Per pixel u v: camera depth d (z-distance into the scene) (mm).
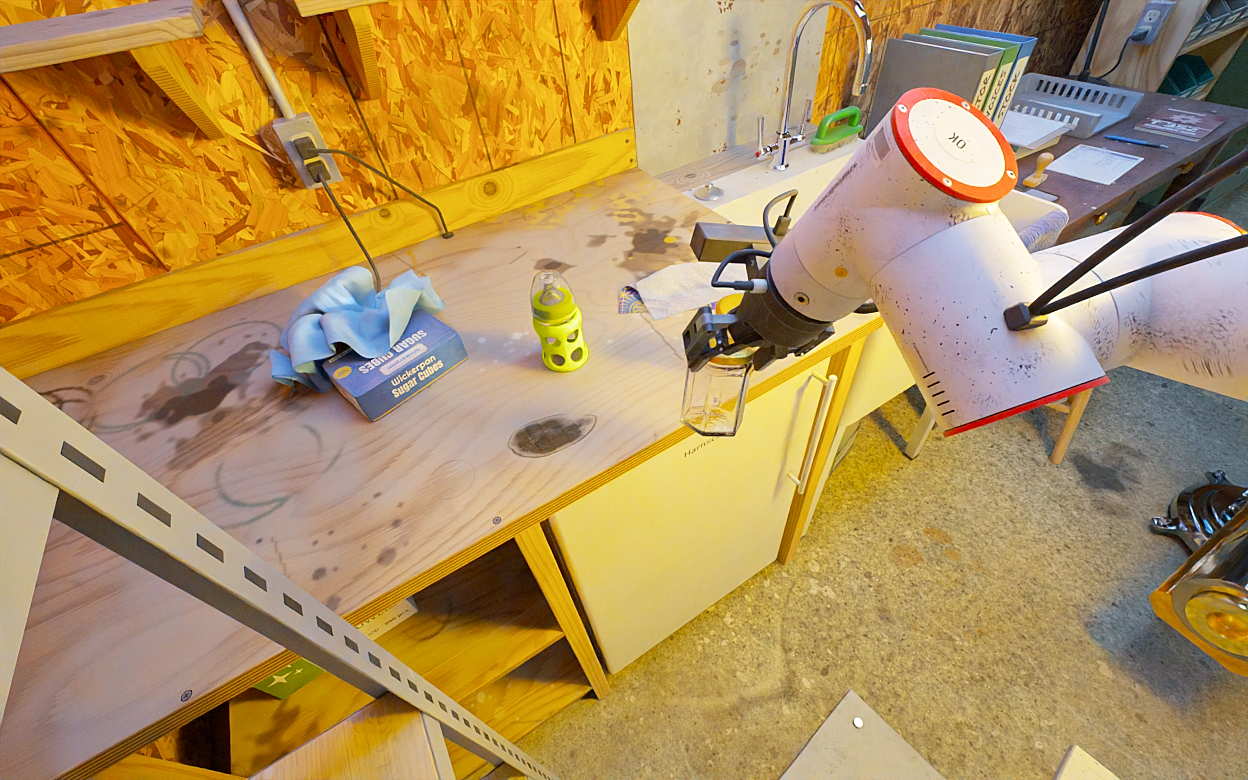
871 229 297
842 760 1113
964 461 1623
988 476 1579
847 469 1638
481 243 1044
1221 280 242
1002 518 1480
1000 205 1121
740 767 1129
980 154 280
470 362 788
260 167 872
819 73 1402
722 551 1131
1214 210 2483
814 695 1212
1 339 809
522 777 740
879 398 1101
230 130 824
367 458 671
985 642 1260
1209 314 243
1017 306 248
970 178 270
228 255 909
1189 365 256
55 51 547
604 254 975
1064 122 1433
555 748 1182
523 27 959
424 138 979
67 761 455
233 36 764
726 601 1382
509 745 714
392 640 905
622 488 743
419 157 994
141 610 549
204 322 927
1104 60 1754
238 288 942
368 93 861
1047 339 250
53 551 611
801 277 362
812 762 1115
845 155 1282
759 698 1217
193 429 736
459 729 523
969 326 262
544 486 617
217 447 707
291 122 823
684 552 1015
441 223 1071
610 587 924
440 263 1002
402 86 912
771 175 1238
